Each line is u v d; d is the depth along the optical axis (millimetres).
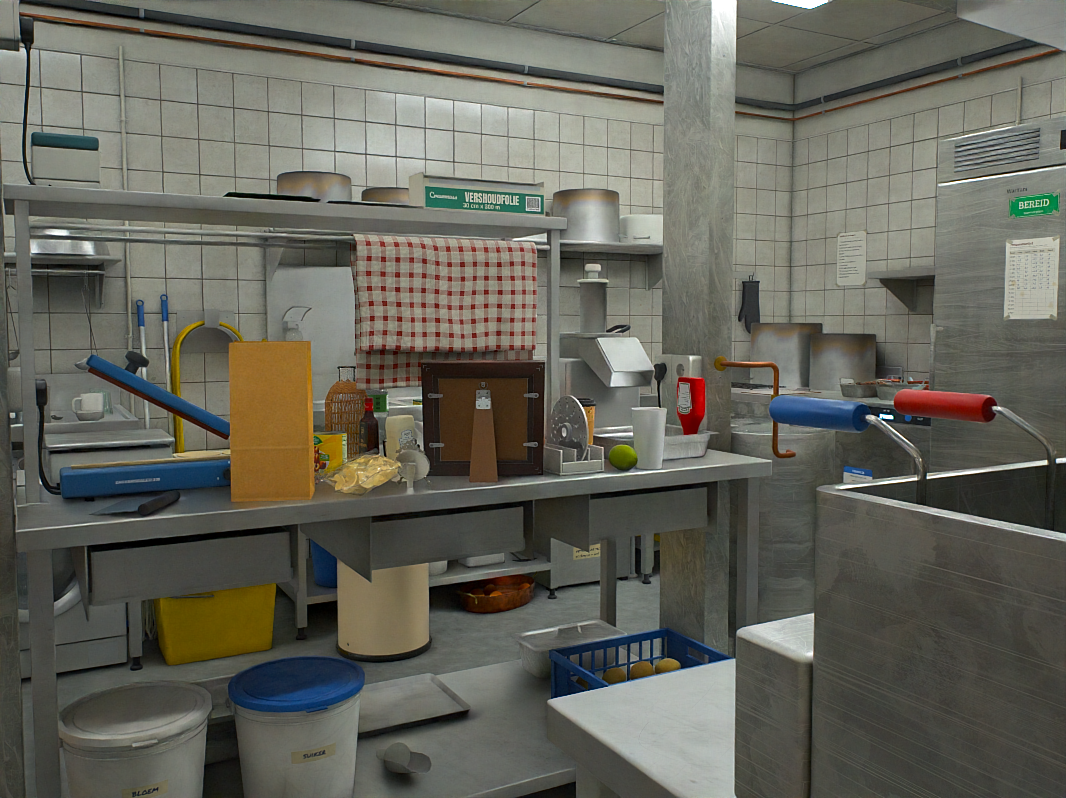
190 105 4054
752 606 2485
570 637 2879
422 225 2274
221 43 4104
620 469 2268
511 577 4441
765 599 2798
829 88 5439
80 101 3851
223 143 4128
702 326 2686
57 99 3811
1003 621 480
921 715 526
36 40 3768
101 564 1795
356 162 4418
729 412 2722
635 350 2622
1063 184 3408
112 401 3957
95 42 3870
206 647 3520
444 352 2282
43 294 3830
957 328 3813
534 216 2334
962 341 3795
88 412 3463
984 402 722
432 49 4570
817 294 5568
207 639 3517
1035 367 3526
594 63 5009
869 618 556
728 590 2861
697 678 942
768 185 5629
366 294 2133
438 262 2216
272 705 1938
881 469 4236
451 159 4646
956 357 3822
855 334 4947
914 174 4940
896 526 537
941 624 512
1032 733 468
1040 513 694
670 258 2806
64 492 1860
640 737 807
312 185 3989
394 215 2160
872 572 553
